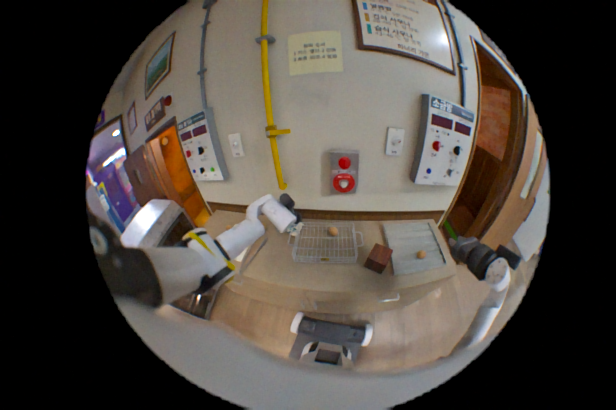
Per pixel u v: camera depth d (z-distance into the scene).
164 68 0.279
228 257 0.283
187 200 1.788
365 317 0.856
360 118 0.500
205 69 0.368
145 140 0.606
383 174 0.622
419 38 0.224
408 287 0.436
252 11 0.203
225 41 0.298
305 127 0.549
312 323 0.722
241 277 0.556
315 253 0.632
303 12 0.236
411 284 0.437
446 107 0.343
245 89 0.462
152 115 0.475
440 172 0.503
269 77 0.433
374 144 0.552
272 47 0.349
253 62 0.388
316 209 0.787
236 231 0.322
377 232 0.706
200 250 0.215
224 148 0.635
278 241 0.695
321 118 0.521
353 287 0.479
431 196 0.646
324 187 0.701
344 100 0.469
